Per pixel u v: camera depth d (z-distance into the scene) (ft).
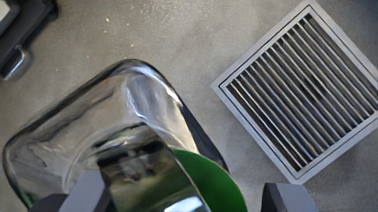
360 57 4.640
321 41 5.133
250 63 4.994
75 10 5.583
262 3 4.889
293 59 4.884
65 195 0.364
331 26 4.696
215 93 5.146
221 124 5.161
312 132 5.263
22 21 5.327
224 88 5.111
